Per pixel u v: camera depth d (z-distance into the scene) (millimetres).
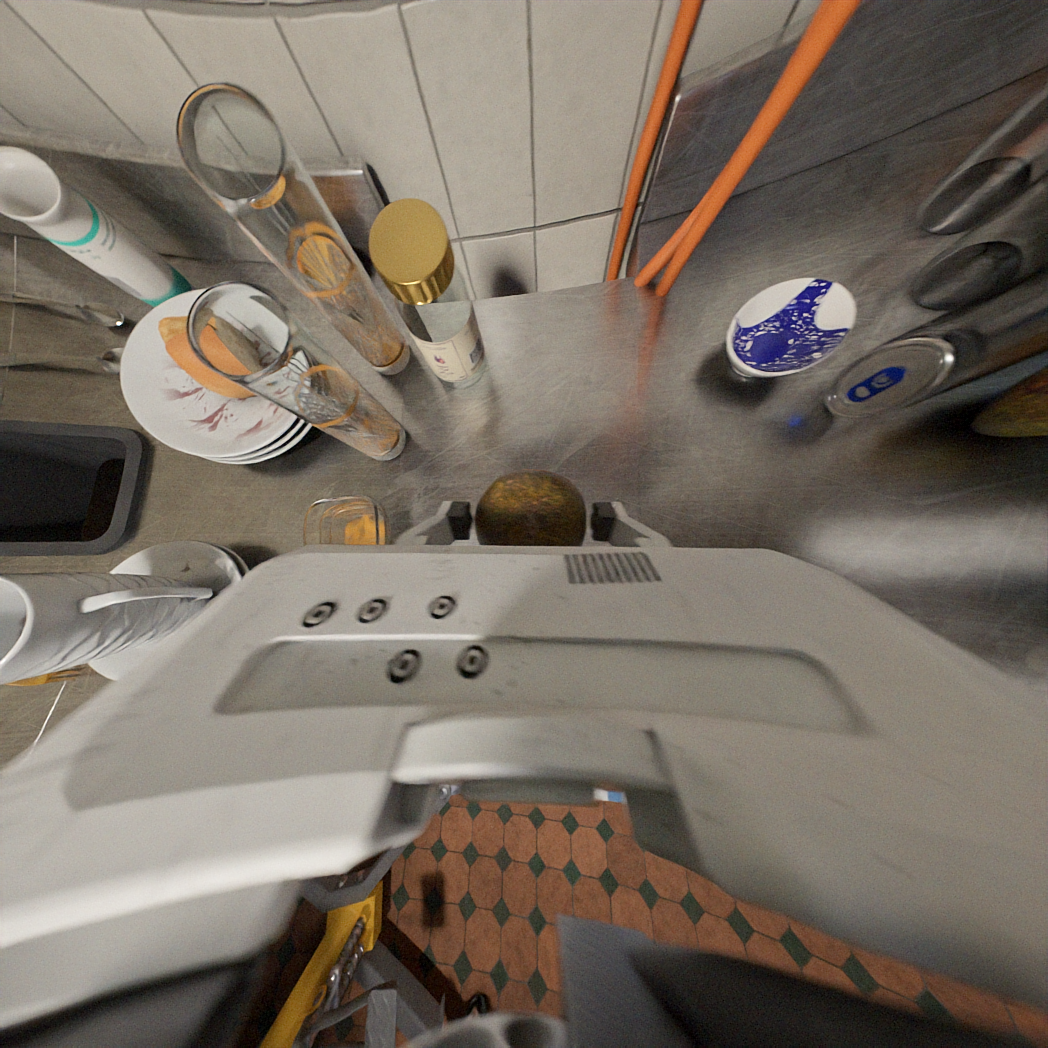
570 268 350
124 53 268
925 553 231
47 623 211
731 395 265
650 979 53
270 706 57
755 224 284
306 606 73
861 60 244
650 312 286
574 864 1009
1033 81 269
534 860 1025
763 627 67
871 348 256
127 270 317
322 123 271
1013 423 221
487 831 1054
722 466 257
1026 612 222
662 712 52
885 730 53
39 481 369
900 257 263
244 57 255
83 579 232
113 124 301
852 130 269
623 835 1000
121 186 319
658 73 246
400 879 1075
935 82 260
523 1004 991
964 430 240
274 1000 1086
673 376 274
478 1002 1003
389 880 1079
